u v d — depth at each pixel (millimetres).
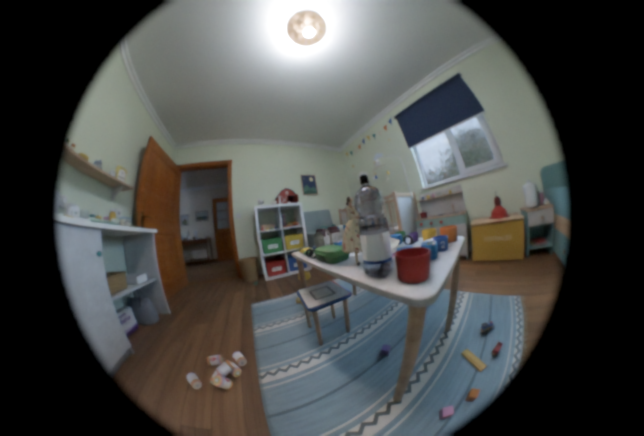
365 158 2610
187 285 1540
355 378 329
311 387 314
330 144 3017
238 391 259
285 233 2420
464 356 185
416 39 543
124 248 608
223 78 972
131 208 769
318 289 773
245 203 2193
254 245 2161
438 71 851
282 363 458
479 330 241
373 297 975
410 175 1807
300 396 270
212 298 1207
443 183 1333
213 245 3754
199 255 3186
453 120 1001
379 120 2095
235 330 716
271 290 1452
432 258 313
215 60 713
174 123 1241
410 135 1640
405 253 316
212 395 195
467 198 1081
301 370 412
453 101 896
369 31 612
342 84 1400
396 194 1501
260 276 2019
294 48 838
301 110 1851
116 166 472
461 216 1010
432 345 343
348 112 1990
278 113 1828
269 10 370
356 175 2928
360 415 155
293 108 1781
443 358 246
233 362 428
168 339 431
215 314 894
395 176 2061
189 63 592
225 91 1161
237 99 1354
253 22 455
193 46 439
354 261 521
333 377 356
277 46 781
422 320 195
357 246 442
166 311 718
